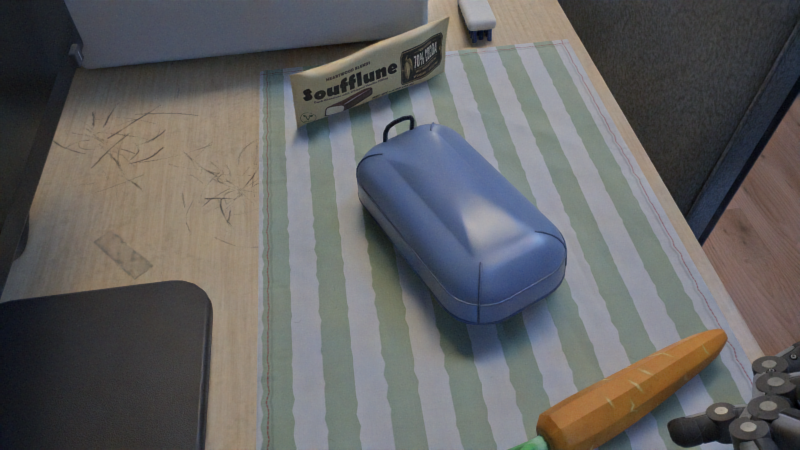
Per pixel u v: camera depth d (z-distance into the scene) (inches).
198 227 19.87
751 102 20.97
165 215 20.24
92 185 21.23
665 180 25.31
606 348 16.64
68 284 18.55
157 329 16.81
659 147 25.54
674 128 24.39
